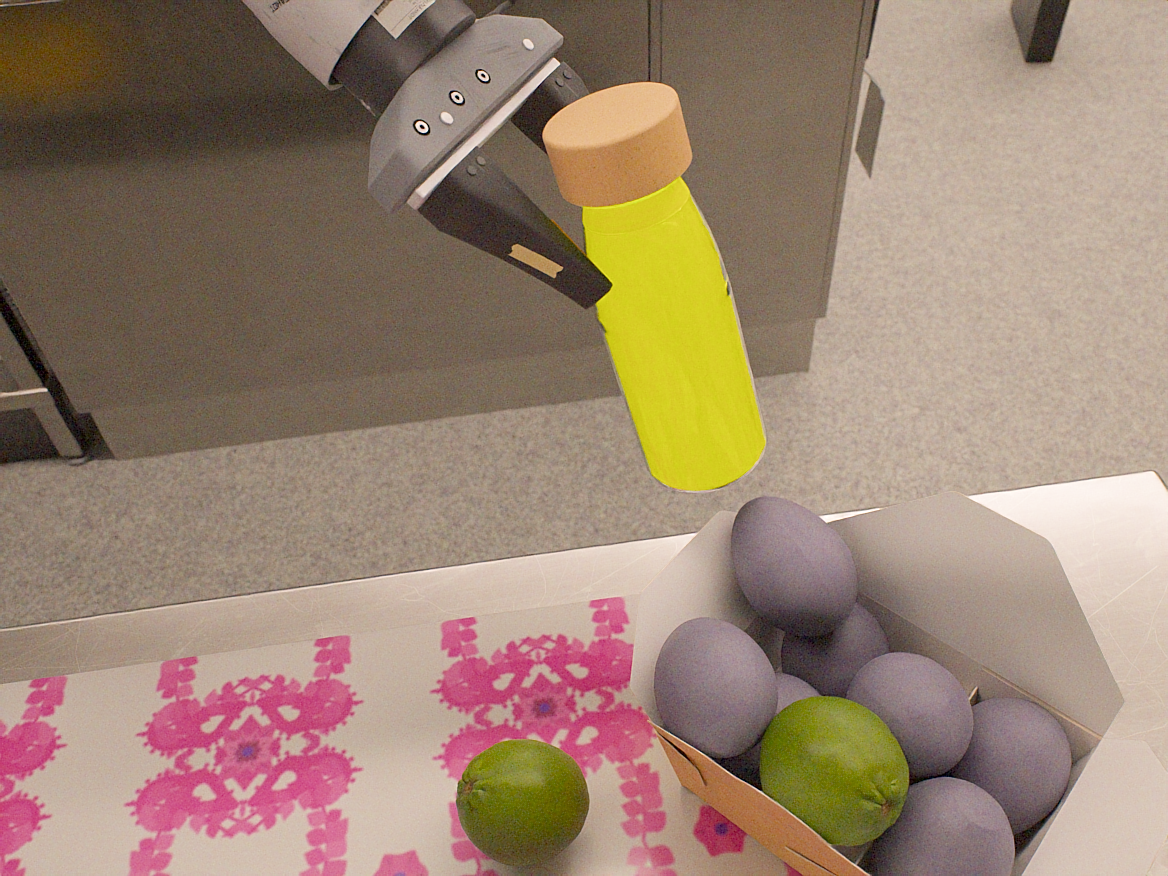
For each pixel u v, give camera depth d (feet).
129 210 5.326
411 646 2.183
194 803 1.981
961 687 1.711
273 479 6.478
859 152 6.567
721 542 1.912
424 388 6.542
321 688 2.128
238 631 2.240
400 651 2.176
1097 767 1.716
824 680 1.874
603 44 5.023
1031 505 2.359
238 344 6.023
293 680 2.143
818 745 1.551
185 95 4.937
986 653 1.847
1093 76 9.069
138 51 4.764
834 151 5.620
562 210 5.660
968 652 1.870
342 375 6.291
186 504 6.379
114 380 6.094
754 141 5.511
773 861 1.857
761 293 6.261
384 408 6.619
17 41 4.666
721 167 5.598
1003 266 7.474
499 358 6.357
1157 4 9.831
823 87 5.340
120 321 5.804
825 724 1.575
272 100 5.008
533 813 1.735
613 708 2.067
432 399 6.618
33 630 2.268
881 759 1.539
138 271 5.589
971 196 8.034
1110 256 7.487
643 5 4.913
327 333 6.050
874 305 7.268
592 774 1.979
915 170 8.294
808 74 5.277
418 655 2.168
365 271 5.776
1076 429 6.429
